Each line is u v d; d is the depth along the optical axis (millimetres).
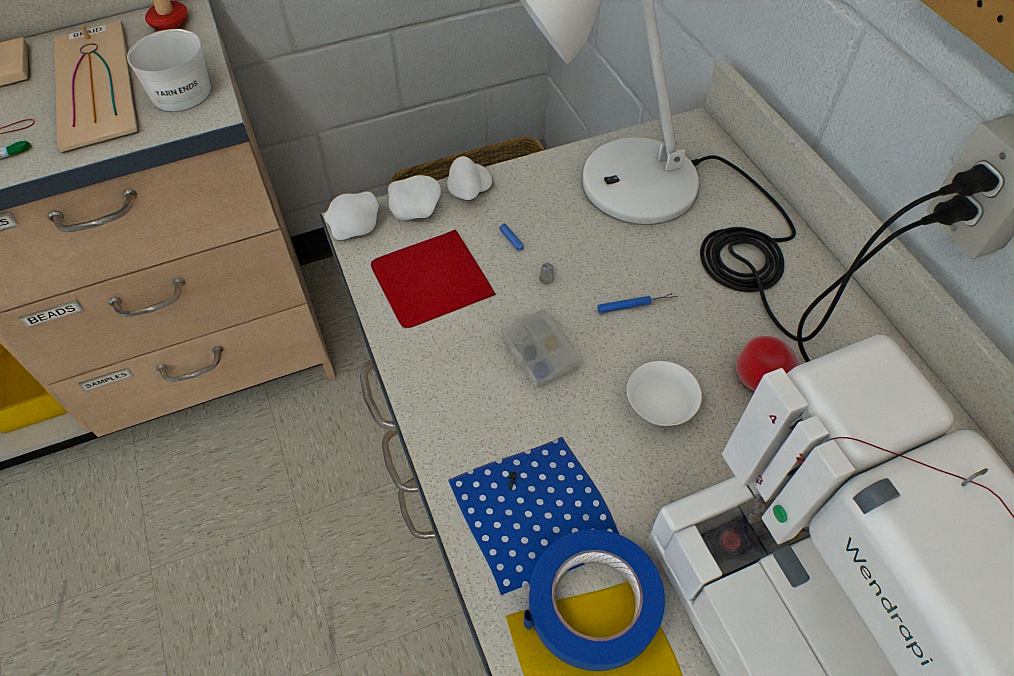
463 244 925
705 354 832
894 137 809
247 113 1494
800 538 621
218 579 1419
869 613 449
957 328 762
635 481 743
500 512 725
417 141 1725
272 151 1590
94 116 1028
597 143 1038
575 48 705
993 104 679
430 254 917
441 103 1667
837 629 577
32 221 1048
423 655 1339
